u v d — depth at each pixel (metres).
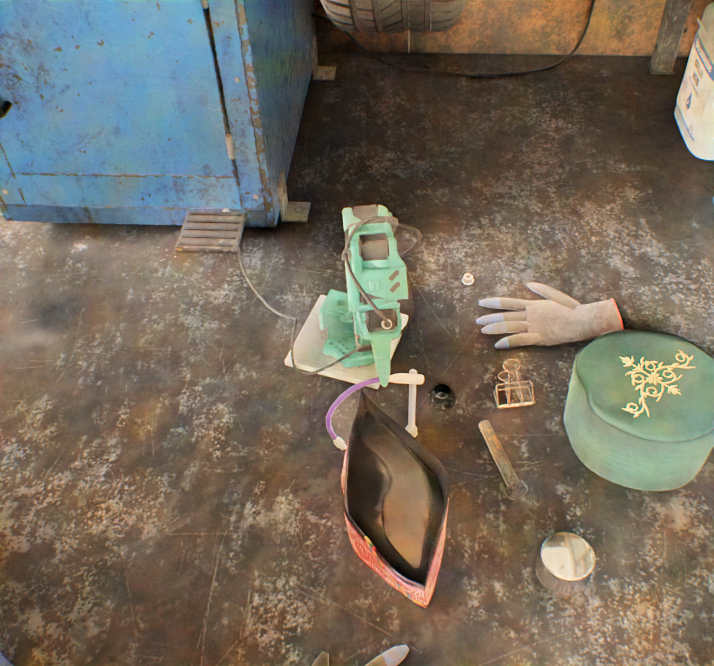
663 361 0.996
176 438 1.072
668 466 0.949
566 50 1.714
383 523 0.894
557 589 0.872
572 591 0.871
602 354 1.007
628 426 0.932
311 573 0.935
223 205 1.295
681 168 1.436
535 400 1.095
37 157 1.245
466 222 1.354
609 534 0.955
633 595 0.903
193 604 0.913
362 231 0.945
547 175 1.434
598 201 1.380
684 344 1.015
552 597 0.905
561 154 1.476
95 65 1.115
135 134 1.198
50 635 0.892
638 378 0.977
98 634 0.892
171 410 1.104
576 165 1.452
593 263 1.275
